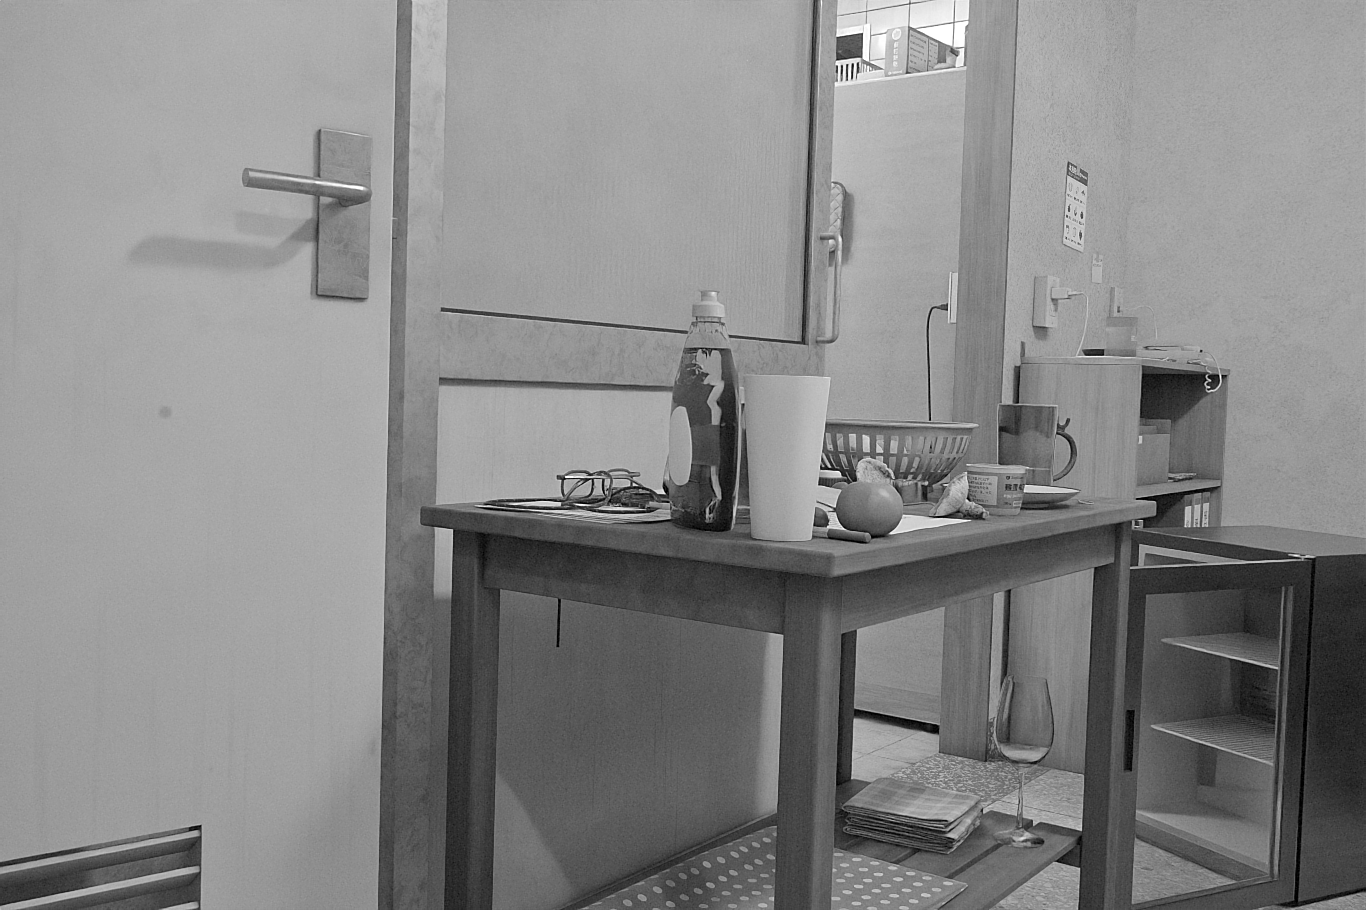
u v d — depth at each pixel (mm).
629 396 1873
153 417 1093
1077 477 2980
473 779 1407
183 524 1113
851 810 1810
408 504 1532
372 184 1206
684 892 1558
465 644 1406
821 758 1151
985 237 3039
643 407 1900
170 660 1112
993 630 3066
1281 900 2207
